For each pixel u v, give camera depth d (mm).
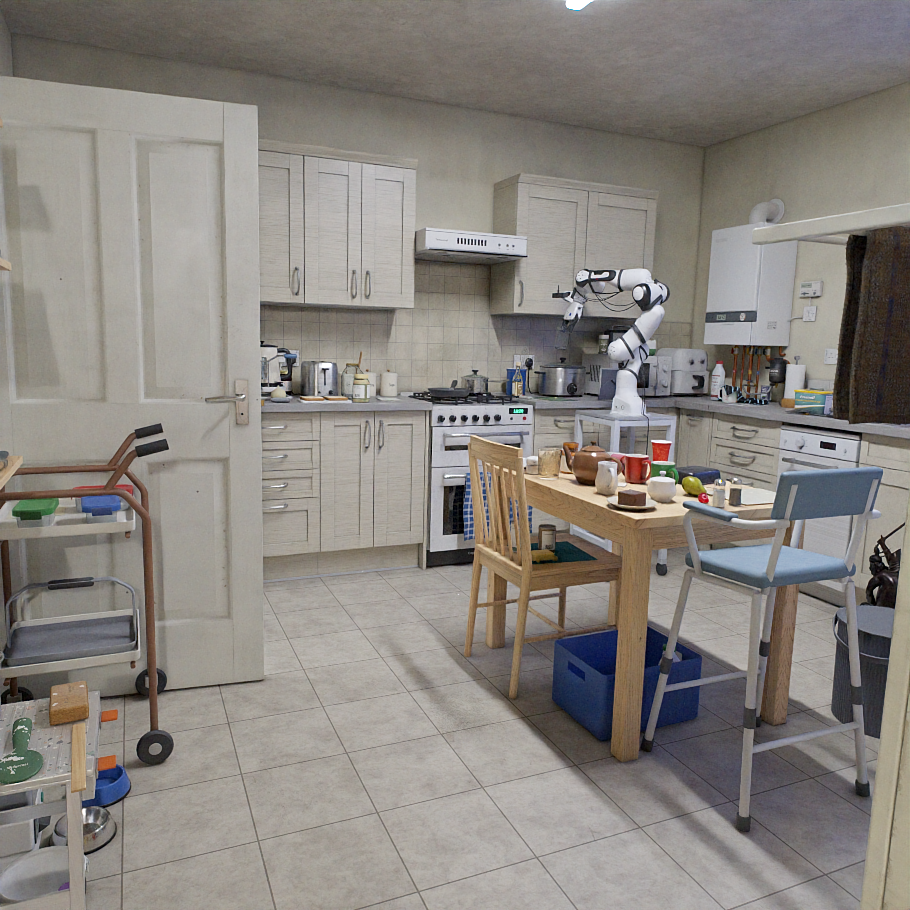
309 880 1698
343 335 4238
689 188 5050
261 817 1916
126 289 2349
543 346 4767
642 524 2086
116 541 2450
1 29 3154
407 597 3583
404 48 3490
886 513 3303
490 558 2790
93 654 2127
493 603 2945
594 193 4399
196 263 2402
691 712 2460
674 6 2985
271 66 3769
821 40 3274
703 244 5100
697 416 4376
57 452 2358
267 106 3908
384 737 2317
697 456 4399
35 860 1555
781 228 829
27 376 2305
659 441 2958
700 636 3197
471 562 4180
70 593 2435
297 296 3797
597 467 2517
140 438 2426
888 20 3059
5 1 3104
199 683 2602
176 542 2512
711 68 3636
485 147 4424
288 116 3956
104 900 1622
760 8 2983
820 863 1800
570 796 2040
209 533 2540
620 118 4475
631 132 4762
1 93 2173
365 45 3467
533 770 2160
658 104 4198
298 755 2205
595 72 3731
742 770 1914
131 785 2037
